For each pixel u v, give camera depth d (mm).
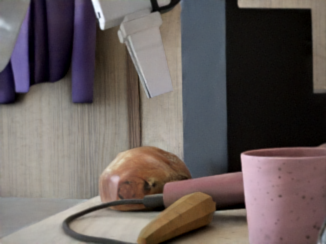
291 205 528
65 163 1547
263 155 588
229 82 913
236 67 915
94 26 1462
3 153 1577
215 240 710
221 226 776
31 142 1562
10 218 1300
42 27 1469
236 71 916
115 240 696
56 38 1466
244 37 918
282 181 527
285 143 949
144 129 1506
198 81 967
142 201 843
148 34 738
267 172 532
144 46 739
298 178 525
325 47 1419
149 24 732
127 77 1504
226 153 917
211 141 946
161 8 755
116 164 897
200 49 959
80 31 1447
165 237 699
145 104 1503
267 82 934
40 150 1558
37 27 1456
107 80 1518
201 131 966
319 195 527
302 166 524
